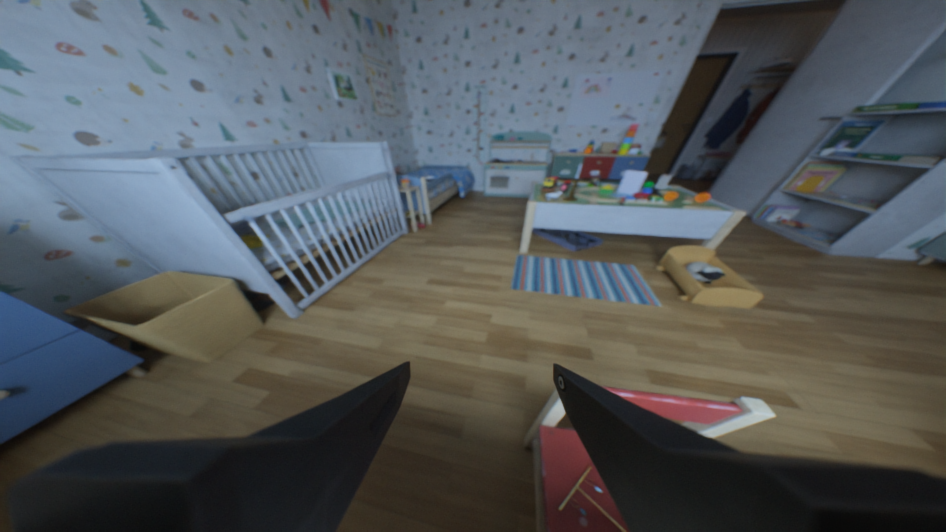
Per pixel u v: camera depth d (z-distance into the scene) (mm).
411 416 751
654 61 2313
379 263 1627
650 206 1423
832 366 894
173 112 1114
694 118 4018
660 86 2422
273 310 1207
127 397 814
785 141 2156
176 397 813
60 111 852
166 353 970
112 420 749
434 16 2423
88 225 946
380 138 2606
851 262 1578
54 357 678
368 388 82
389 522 548
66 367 700
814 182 1920
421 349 982
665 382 844
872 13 1708
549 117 2795
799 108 2086
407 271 1531
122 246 1018
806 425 718
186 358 954
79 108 886
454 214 2569
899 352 946
